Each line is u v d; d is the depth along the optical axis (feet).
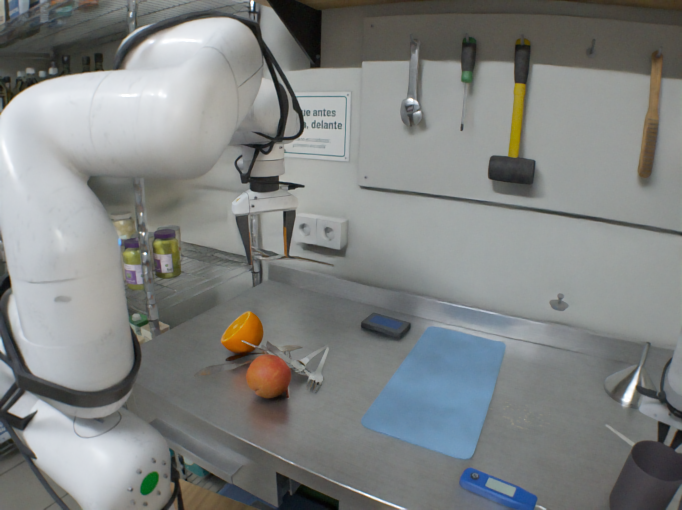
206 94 0.896
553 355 3.030
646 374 2.402
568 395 2.529
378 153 3.457
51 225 0.781
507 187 3.032
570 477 1.844
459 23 2.868
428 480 1.892
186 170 0.921
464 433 2.204
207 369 2.660
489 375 2.764
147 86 0.835
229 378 2.672
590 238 2.876
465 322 3.463
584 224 2.875
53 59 5.427
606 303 2.922
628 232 2.727
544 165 2.861
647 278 2.726
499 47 2.786
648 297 2.750
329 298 3.995
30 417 1.038
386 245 3.707
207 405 2.387
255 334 2.868
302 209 4.034
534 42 2.660
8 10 3.706
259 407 2.405
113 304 0.925
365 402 2.496
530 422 2.291
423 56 3.065
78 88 0.860
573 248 2.956
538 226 3.046
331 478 1.901
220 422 2.250
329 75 3.539
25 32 3.919
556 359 2.973
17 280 0.794
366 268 3.865
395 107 3.283
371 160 3.503
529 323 3.198
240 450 2.170
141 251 3.053
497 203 3.155
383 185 3.511
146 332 4.081
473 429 2.235
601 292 2.924
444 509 1.716
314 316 3.614
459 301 3.512
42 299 0.799
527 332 3.223
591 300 2.975
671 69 2.255
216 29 1.066
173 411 2.399
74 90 0.859
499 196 3.079
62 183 0.835
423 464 1.999
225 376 2.690
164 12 4.251
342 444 2.136
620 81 2.452
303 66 3.632
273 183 2.357
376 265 3.807
